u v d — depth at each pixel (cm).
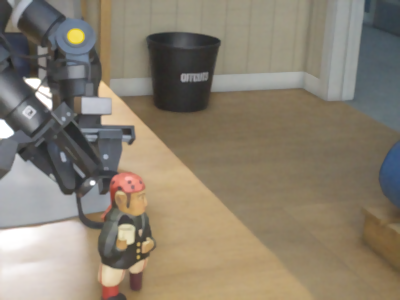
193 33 406.4
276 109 402.3
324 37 418.2
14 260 102.9
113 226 90.6
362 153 345.6
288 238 261.7
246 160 329.6
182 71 379.3
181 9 407.1
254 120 382.7
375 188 307.7
